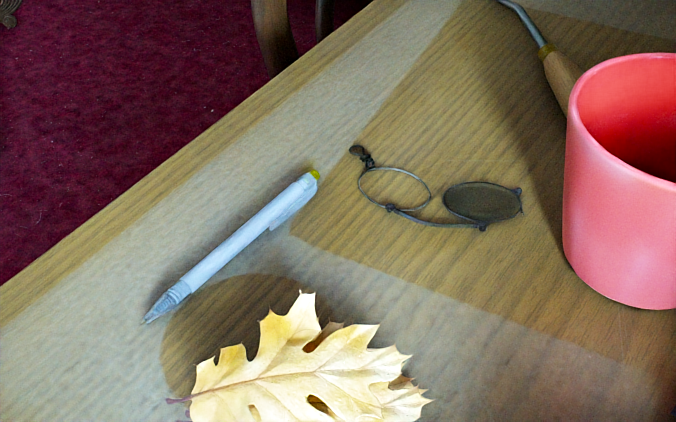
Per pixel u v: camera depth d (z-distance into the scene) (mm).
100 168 1614
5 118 1739
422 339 381
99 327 389
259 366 333
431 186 460
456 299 399
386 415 325
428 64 551
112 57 1909
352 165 475
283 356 337
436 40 574
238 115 512
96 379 367
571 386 362
